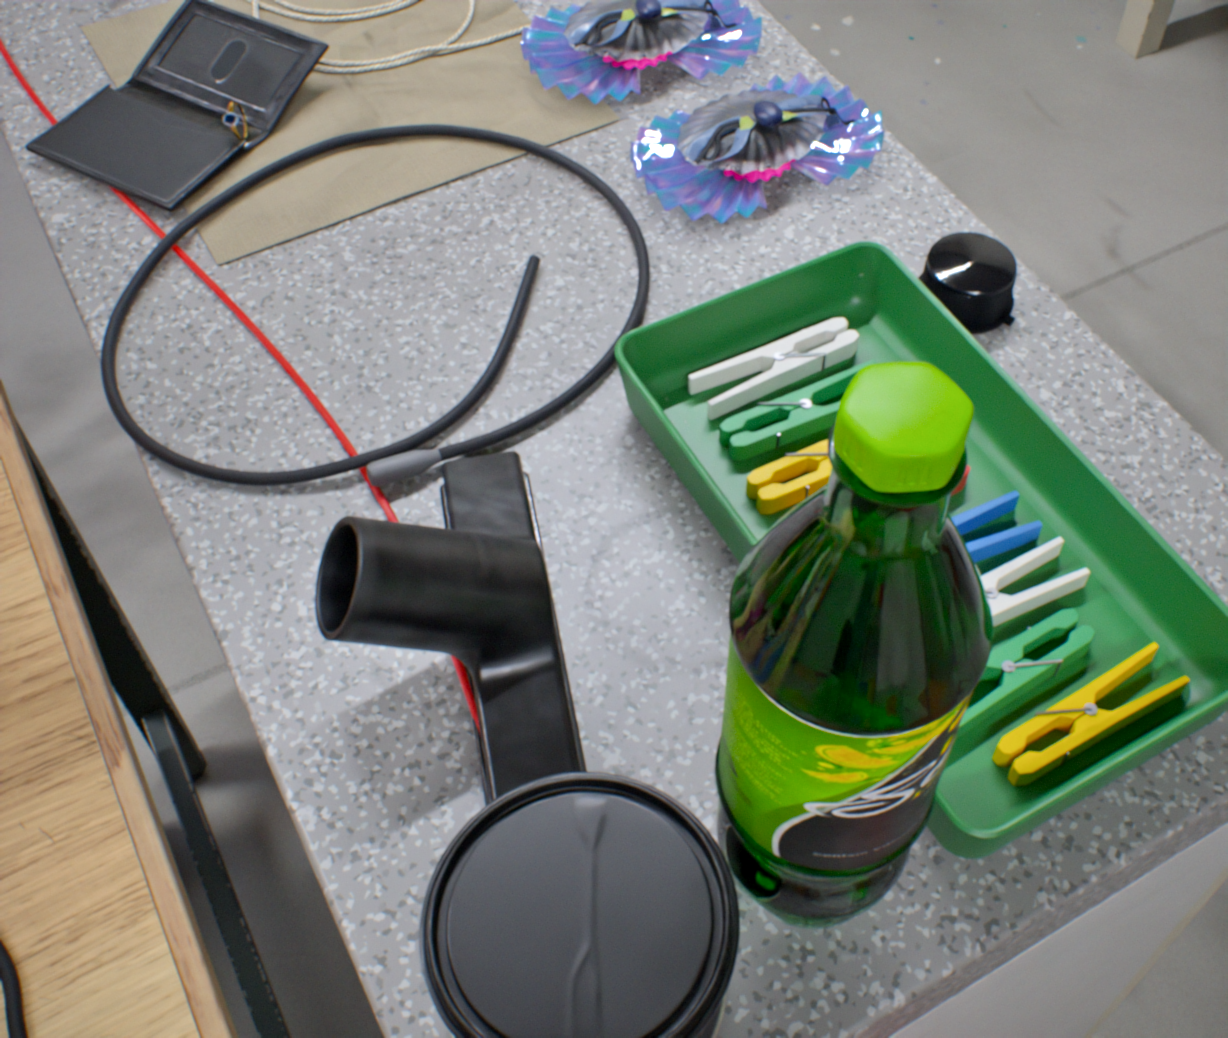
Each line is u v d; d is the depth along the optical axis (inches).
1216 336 72.90
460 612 17.81
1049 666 19.26
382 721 19.04
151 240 24.78
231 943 45.98
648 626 20.10
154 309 23.74
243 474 21.30
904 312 23.25
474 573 17.94
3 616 24.39
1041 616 20.22
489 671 18.43
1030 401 21.19
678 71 28.29
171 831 54.49
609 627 20.07
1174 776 18.87
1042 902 17.73
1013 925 17.54
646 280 24.18
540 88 27.72
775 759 13.67
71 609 24.52
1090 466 20.44
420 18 29.03
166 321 23.57
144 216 24.99
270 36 27.30
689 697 19.41
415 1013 16.66
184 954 20.85
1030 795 18.47
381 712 19.13
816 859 15.00
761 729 13.49
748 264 24.84
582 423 22.44
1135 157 81.83
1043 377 23.35
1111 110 84.54
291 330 23.52
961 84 85.72
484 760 18.60
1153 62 87.70
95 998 20.42
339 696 19.26
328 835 18.01
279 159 25.82
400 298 24.07
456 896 15.34
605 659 19.74
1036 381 23.29
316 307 23.88
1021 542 20.89
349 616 17.15
